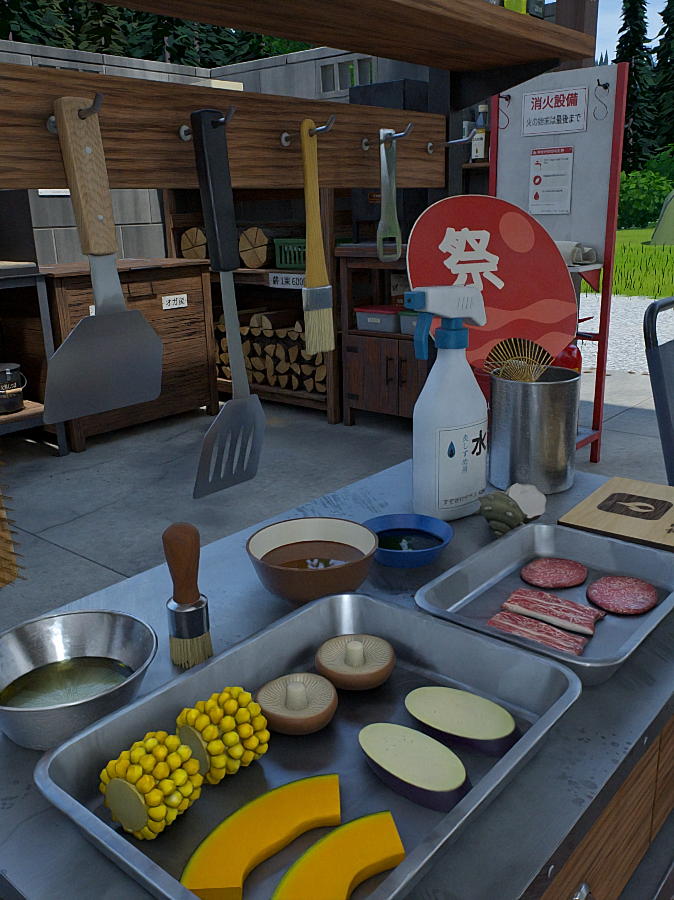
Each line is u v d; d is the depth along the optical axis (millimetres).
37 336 3618
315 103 761
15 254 3468
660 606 589
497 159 3262
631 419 3932
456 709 500
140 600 684
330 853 396
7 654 546
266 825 415
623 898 582
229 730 450
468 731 479
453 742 479
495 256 949
